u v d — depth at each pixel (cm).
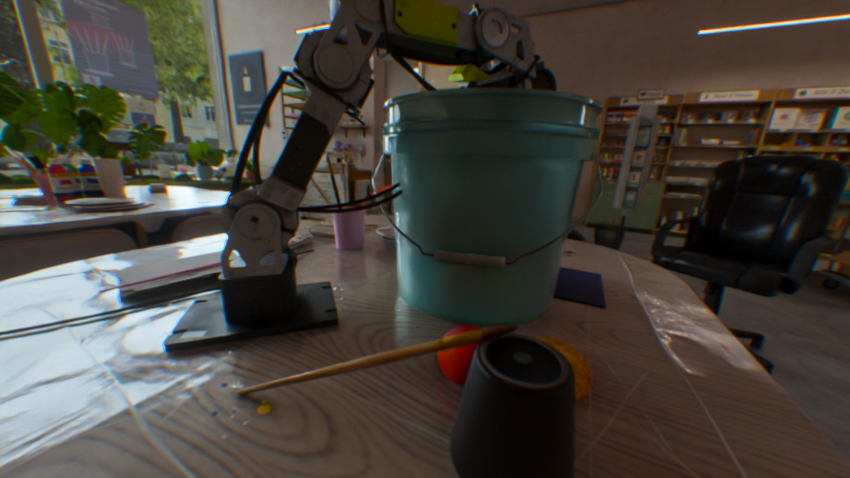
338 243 69.8
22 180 223.3
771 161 161.8
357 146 313.2
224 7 350.9
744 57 419.1
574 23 492.7
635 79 475.1
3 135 213.1
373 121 299.6
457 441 20.8
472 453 19.2
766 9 400.8
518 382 17.7
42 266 82.4
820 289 270.5
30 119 227.1
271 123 359.6
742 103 416.9
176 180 295.7
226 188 311.7
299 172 34.2
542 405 17.0
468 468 19.4
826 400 133.4
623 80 481.8
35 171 117.2
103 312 37.2
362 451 21.6
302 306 40.2
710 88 440.7
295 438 22.3
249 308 35.9
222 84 374.6
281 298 36.7
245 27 343.9
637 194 304.4
